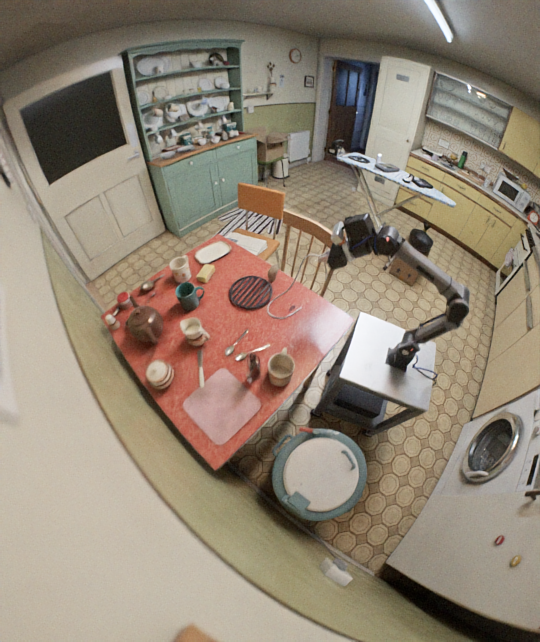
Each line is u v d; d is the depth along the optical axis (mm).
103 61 796
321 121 3128
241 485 955
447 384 1520
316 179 3305
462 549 487
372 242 582
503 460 673
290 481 735
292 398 1514
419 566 603
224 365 833
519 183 1592
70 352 383
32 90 555
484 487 704
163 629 63
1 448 87
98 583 69
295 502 686
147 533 173
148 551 146
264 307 970
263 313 954
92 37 576
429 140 2191
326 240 1105
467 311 514
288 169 3527
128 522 165
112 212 1884
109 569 89
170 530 214
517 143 1174
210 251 1155
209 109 1935
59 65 596
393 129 2097
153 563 134
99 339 754
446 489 986
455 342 1721
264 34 1473
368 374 868
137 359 840
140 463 320
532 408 700
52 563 54
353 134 4158
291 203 2830
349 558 897
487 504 568
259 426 719
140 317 789
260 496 1083
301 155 3435
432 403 1450
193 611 101
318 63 2229
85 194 1549
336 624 174
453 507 763
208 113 1912
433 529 758
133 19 613
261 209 1524
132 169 1754
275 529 625
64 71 675
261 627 118
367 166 1628
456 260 2338
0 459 79
